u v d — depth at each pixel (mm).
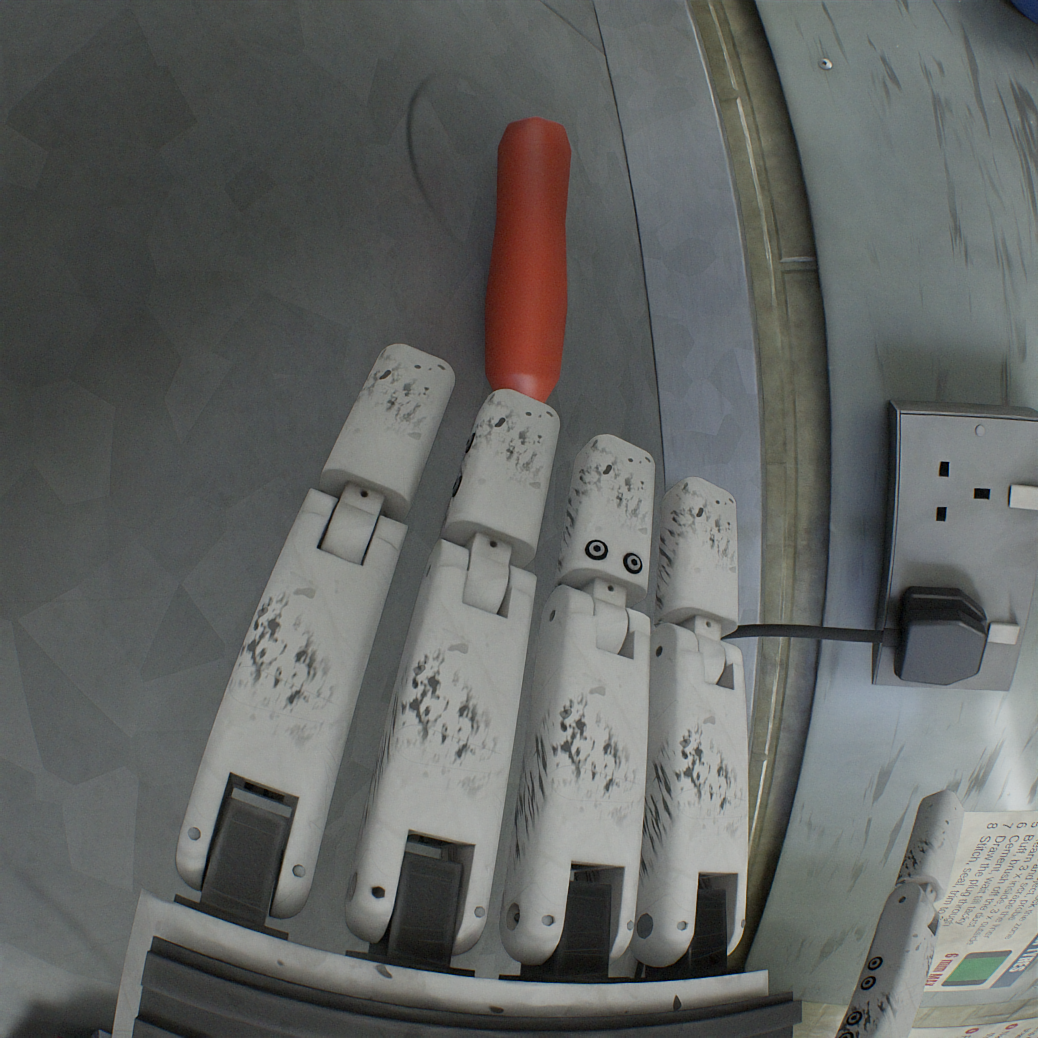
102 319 78
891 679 258
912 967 66
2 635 64
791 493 319
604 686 76
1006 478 199
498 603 80
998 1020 277
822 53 203
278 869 50
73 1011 55
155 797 88
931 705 283
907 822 307
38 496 71
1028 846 248
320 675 61
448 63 150
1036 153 155
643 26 243
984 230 195
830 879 354
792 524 324
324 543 74
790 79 220
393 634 149
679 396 317
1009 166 170
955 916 292
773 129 251
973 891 280
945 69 166
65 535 76
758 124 254
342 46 112
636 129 274
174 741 94
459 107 157
